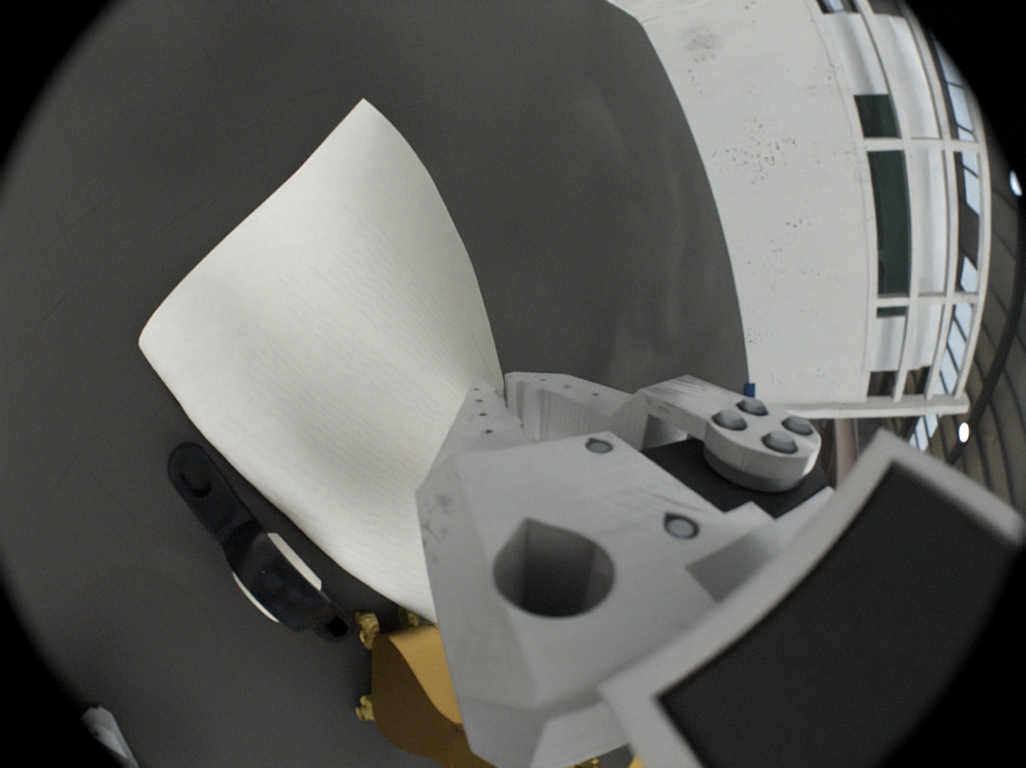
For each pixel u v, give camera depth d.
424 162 0.210
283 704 0.121
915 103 0.475
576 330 0.336
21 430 0.051
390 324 0.175
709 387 0.070
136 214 0.092
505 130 0.271
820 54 0.588
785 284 1.276
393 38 0.183
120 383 0.092
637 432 0.072
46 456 0.061
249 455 0.118
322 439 0.148
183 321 0.101
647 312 0.481
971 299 0.651
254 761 0.093
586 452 0.055
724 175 1.137
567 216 0.335
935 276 0.830
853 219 0.916
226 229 0.126
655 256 0.528
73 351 0.075
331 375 0.163
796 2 0.491
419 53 0.202
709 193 1.122
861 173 0.783
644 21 0.827
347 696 0.150
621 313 0.414
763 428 0.052
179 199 0.107
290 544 0.145
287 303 0.148
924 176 0.639
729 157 1.077
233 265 0.125
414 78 0.200
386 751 0.158
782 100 0.806
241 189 0.129
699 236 0.836
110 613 0.069
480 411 0.089
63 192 0.059
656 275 0.523
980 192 0.400
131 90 0.071
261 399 0.125
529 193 0.291
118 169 0.080
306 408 0.145
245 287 0.129
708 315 0.827
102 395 0.086
